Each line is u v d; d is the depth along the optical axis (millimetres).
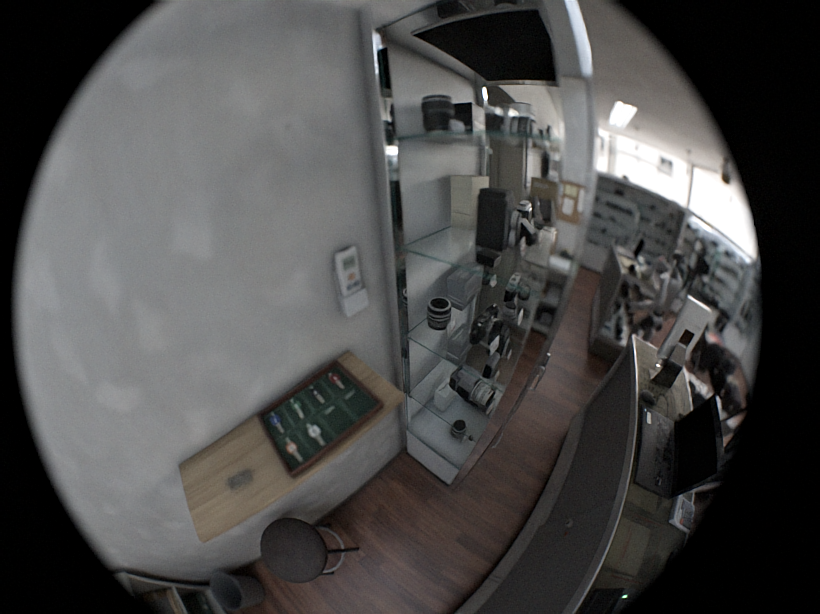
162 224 218
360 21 237
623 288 1347
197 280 296
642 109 586
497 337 614
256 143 279
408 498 1081
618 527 177
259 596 425
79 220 88
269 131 284
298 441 408
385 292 659
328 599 529
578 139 169
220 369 374
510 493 978
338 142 384
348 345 627
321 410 472
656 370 495
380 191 490
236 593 392
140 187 165
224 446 384
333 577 659
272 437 412
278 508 650
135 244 190
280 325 454
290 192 365
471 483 1099
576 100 138
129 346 213
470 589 534
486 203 453
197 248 279
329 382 537
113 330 183
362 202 489
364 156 440
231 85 192
